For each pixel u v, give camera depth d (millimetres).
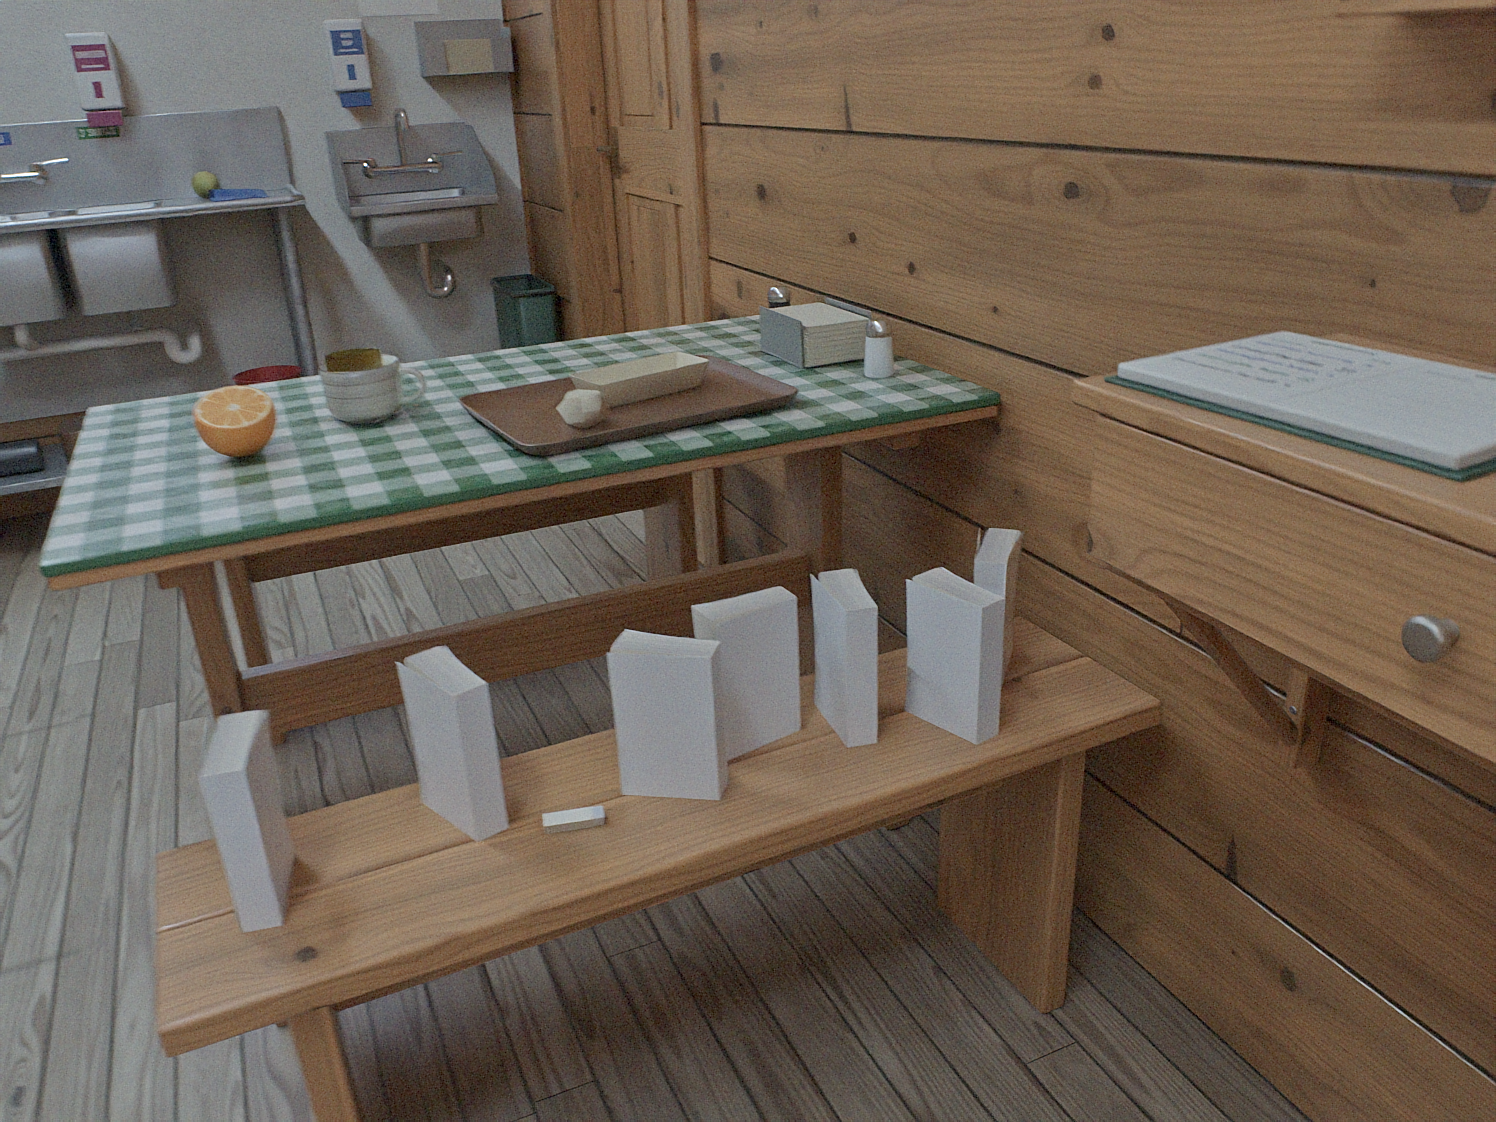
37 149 3229
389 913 1104
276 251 3608
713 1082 1457
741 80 2221
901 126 1751
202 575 1538
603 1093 1448
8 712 2415
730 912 1752
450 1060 1507
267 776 1117
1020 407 1619
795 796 1253
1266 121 1150
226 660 1589
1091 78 1363
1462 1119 1162
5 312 3004
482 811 1195
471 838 1210
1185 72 1232
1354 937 1250
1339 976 1280
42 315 3041
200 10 3308
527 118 3687
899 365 1798
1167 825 1503
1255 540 848
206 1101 1457
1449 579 709
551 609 1835
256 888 1072
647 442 1485
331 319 3743
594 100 3302
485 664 1811
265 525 1275
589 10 3204
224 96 3406
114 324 3488
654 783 1259
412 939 1069
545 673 2478
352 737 2268
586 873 1148
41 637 2748
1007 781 1496
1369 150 1053
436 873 1157
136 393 3577
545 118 3500
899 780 1272
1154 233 1321
